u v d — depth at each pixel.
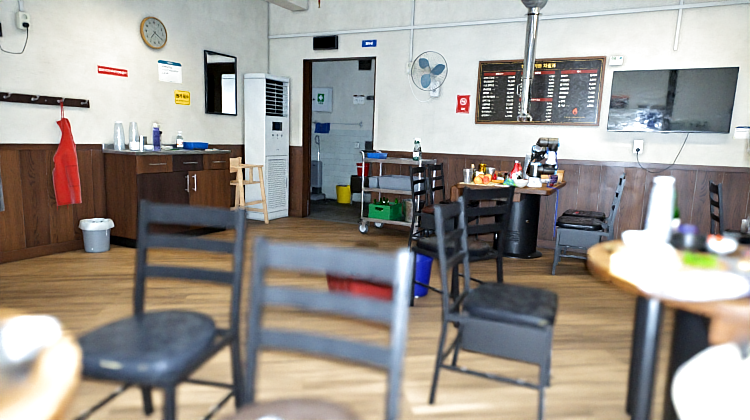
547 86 5.125
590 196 5.079
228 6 5.930
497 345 2.015
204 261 4.314
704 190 4.646
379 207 5.675
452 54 5.537
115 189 4.703
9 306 3.128
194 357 1.549
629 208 4.935
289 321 3.012
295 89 6.516
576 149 5.084
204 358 1.610
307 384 2.269
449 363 2.529
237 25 6.087
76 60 4.417
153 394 2.149
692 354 1.633
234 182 5.884
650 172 4.771
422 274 3.517
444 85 5.618
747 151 4.472
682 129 4.600
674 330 1.740
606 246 1.921
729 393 0.734
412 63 5.713
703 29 4.511
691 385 0.785
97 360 1.461
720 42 4.468
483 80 5.406
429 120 5.745
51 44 4.225
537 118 5.204
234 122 6.195
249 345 1.307
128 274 3.866
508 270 4.370
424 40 5.661
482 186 4.321
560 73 5.057
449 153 5.684
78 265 4.071
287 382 2.281
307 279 3.886
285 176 6.633
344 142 8.517
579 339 2.904
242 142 6.355
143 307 1.900
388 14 5.818
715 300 1.314
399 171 5.991
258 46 6.452
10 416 0.690
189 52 5.485
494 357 2.619
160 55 5.163
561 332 2.999
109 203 4.765
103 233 4.503
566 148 5.124
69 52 4.359
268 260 1.310
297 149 6.608
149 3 4.999
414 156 5.385
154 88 5.135
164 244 1.884
